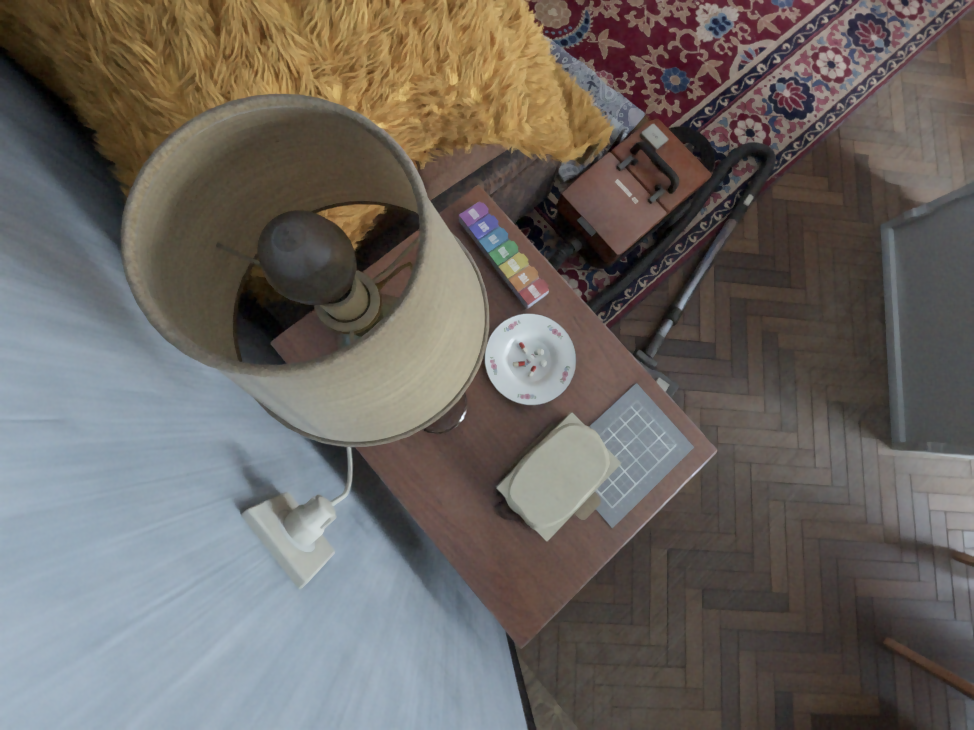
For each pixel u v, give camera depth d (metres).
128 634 0.205
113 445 0.286
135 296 0.211
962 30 1.534
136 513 0.261
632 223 1.068
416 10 0.495
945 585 1.211
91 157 0.728
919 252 1.266
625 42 1.417
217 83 0.457
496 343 0.615
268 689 0.251
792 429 1.252
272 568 0.337
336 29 0.477
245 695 0.235
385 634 0.412
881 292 1.344
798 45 1.465
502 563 0.584
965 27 1.538
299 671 0.282
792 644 1.156
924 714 1.152
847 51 1.476
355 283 0.321
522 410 0.620
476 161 0.803
